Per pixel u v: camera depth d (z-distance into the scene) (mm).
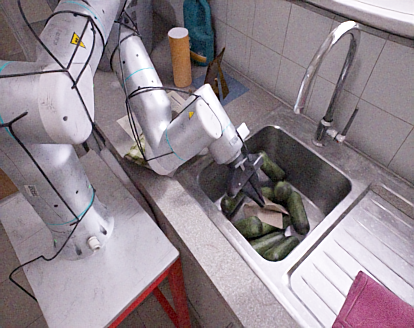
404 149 778
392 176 813
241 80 1136
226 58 1213
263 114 1000
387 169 830
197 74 1168
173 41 991
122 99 1065
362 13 692
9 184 2009
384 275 647
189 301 1281
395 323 572
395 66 710
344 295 617
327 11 783
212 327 1114
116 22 731
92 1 581
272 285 625
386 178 810
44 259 666
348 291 625
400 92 725
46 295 650
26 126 433
